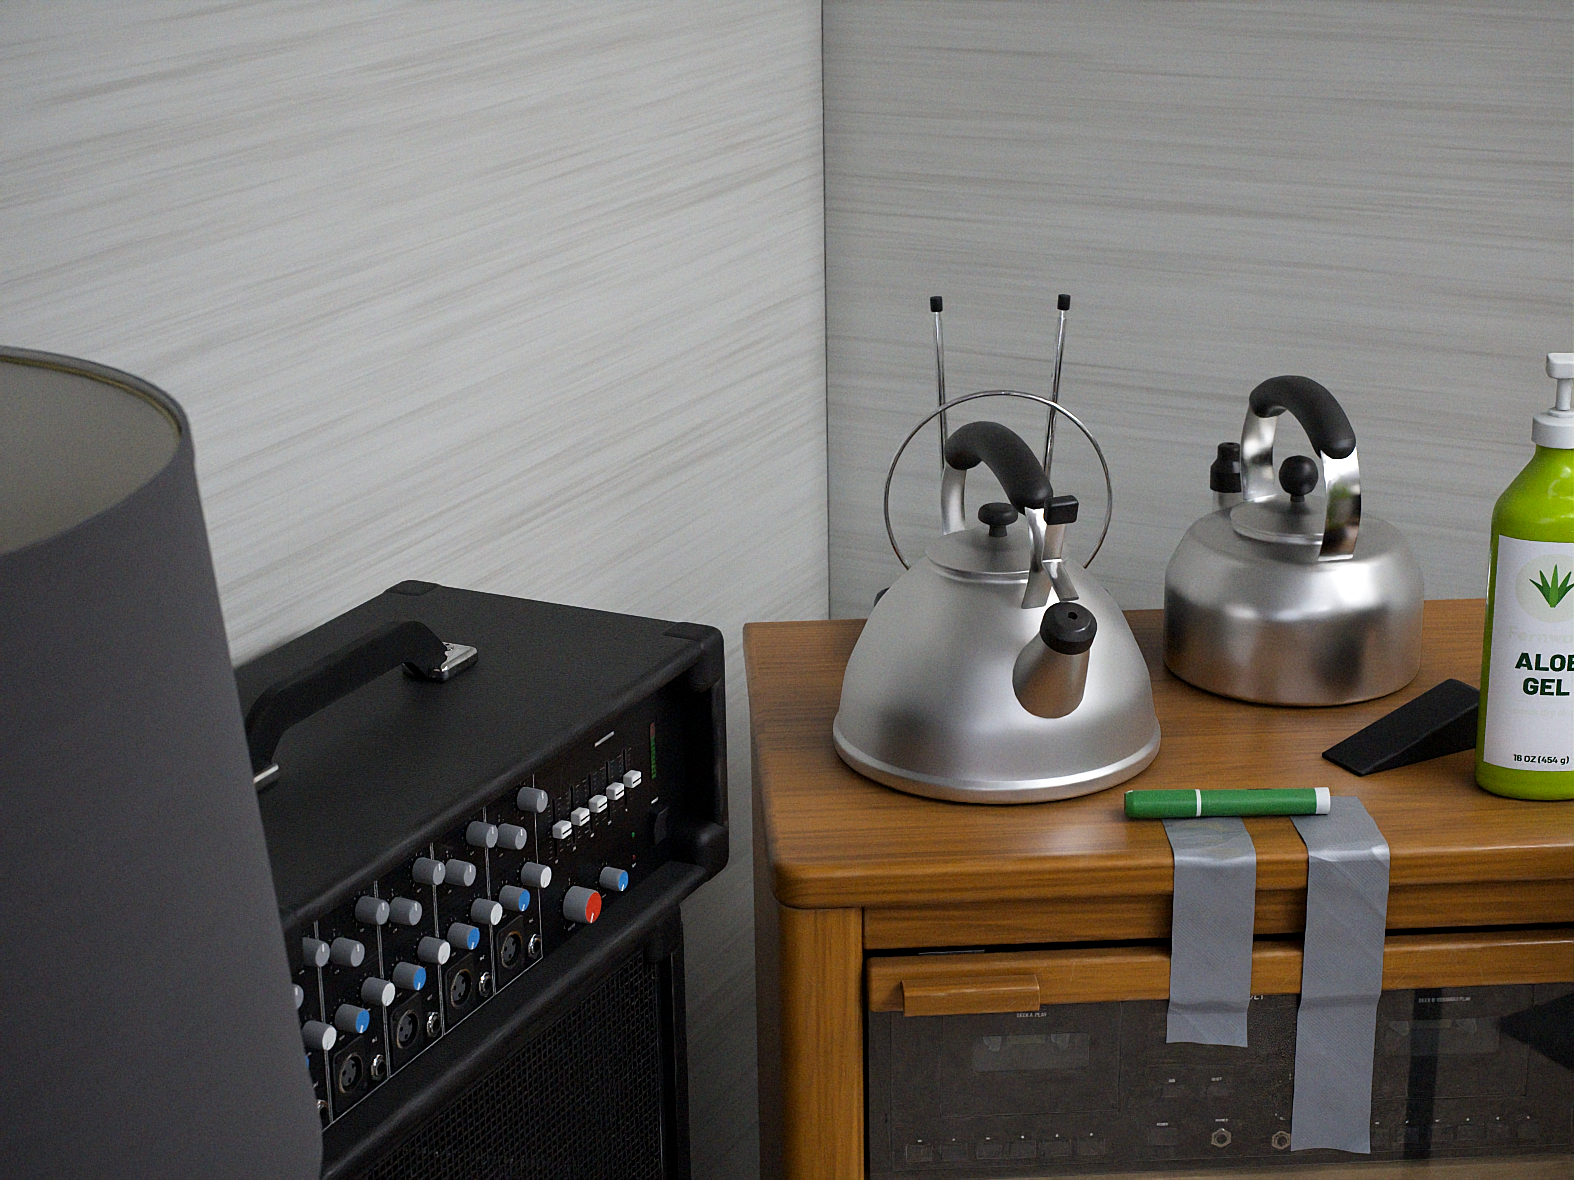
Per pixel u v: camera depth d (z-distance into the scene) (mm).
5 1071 817
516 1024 1419
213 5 1554
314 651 1545
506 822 1424
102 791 839
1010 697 1664
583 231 1949
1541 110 2001
